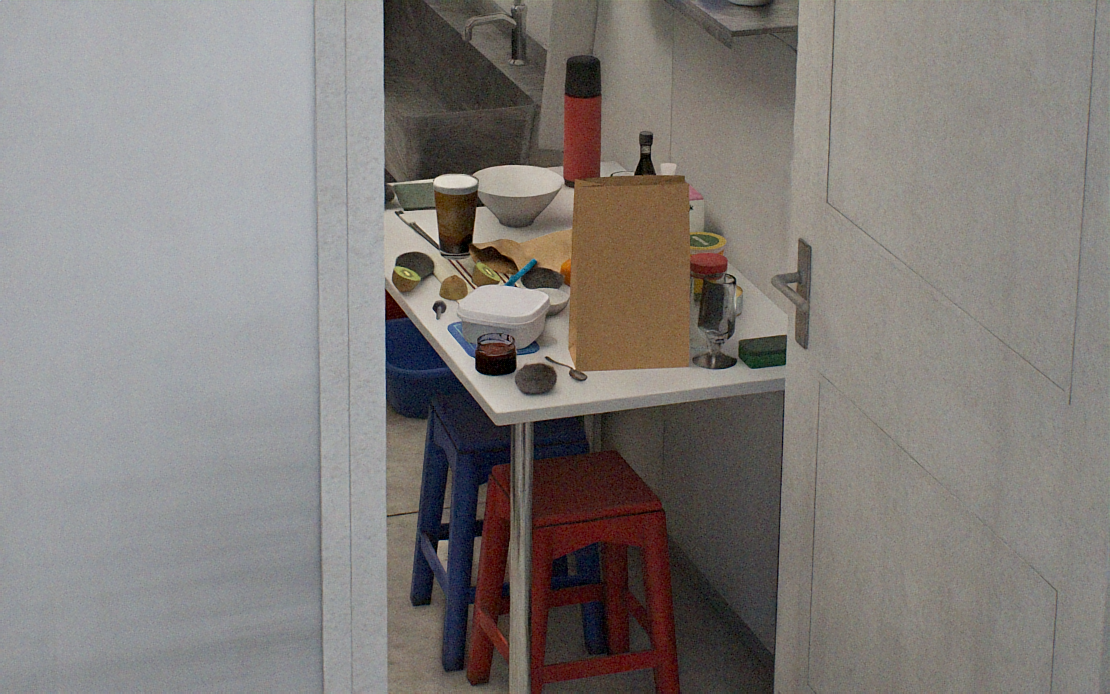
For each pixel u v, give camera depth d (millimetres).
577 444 6093
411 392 7248
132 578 3753
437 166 6819
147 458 3713
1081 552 4428
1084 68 4288
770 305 5933
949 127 4703
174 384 3696
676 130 6366
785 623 5511
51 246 3595
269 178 3657
